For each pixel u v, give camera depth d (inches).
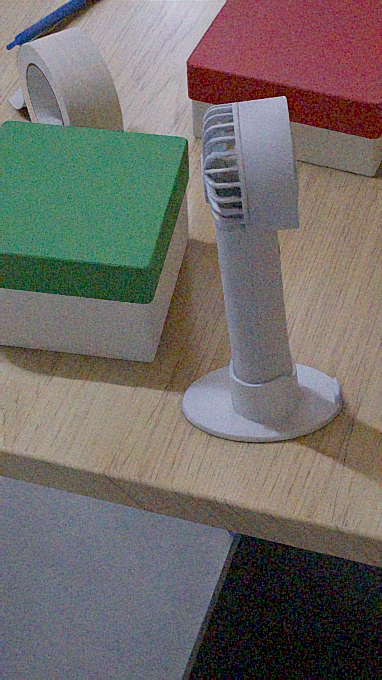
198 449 37.26
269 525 36.20
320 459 36.90
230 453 37.13
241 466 36.84
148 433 37.67
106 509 79.47
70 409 38.31
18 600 75.75
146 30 49.54
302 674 71.05
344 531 35.47
